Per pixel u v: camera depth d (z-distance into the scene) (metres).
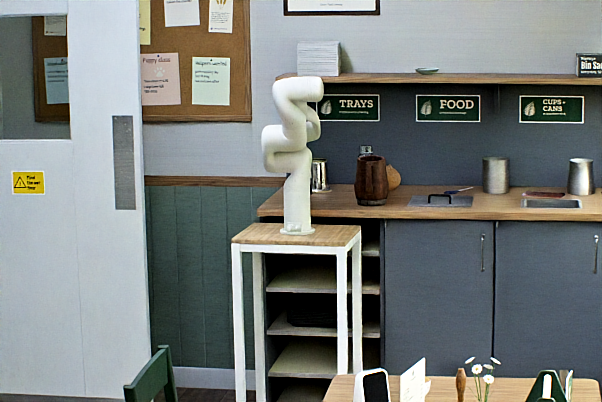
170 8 5.689
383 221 5.127
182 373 5.975
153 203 5.860
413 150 5.607
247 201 5.789
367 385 3.277
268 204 5.241
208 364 5.948
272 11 5.633
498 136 5.538
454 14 5.510
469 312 5.112
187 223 5.851
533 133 5.512
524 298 5.067
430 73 5.452
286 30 5.637
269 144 4.812
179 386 5.989
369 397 3.279
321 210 5.117
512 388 3.486
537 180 5.543
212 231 5.838
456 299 5.111
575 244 4.999
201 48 5.698
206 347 5.936
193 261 5.876
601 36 5.425
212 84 5.716
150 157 5.831
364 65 5.609
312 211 5.123
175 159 5.814
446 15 5.516
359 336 5.128
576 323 5.050
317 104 5.639
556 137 5.499
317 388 5.625
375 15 5.565
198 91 5.732
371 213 5.087
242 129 5.742
